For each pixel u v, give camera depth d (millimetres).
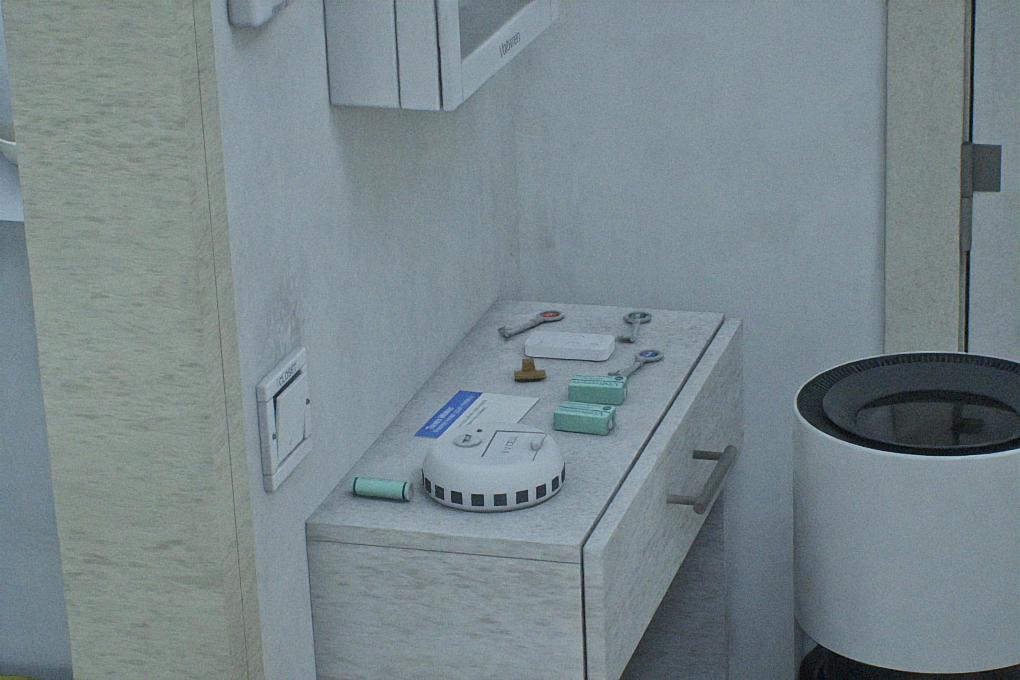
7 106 2741
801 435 2240
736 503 2670
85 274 1890
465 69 2094
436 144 2367
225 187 1913
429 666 2126
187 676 1986
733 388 2487
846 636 2244
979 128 2469
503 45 2187
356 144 2169
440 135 2377
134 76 1826
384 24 2065
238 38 1918
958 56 2436
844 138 2508
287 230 2035
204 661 1977
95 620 1991
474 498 2106
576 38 2547
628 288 2621
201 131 1855
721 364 2428
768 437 2635
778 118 2519
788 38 2489
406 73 2074
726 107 2529
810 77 2496
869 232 2533
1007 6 2422
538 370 2376
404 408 2323
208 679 1981
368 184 2203
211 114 1870
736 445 2518
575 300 2641
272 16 1917
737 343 2491
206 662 1977
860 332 2570
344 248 2158
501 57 2184
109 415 1925
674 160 2562
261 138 1973
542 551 2061
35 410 2860
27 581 2940
